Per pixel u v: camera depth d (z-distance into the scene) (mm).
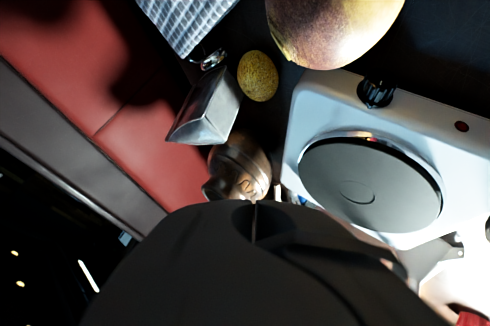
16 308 3440
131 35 750
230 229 64
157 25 302
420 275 394
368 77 218
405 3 197
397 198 274
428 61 217
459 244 369
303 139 318
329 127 274
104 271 7669
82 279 6022
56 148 663
